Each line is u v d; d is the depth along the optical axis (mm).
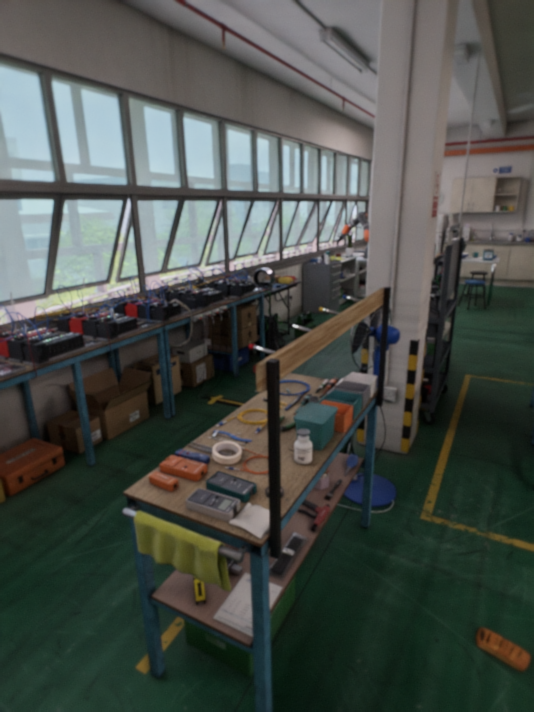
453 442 3239
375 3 3606
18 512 2583
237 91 5003
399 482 2784
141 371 3734
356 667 1671
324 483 2060
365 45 4540
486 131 8274
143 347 4226
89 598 1996
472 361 4900
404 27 2378
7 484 2699
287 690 1597
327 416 1625
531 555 2184
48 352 2650
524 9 3780
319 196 7518
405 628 1821
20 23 2844
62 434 3214
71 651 1757
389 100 2510
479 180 9183
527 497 2615
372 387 2061
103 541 2341
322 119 7126
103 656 1734
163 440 3359
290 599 1910
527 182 9069
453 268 3573
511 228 9427
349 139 8314
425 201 2568
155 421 3666
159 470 1521
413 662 1685
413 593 1985
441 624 1835
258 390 1062
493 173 9301
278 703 1556
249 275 5762
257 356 5227
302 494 1411
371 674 1645
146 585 1505
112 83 3520
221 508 1279
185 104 4287
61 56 3116
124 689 1612
